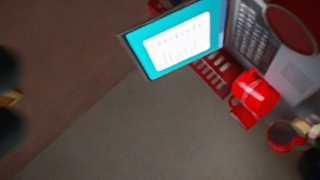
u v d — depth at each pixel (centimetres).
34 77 116.9
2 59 16.7
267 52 78.7
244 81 98.6
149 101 183.9
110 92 186.1
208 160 177.3
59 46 112.8
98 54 139.3
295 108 96.8
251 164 175.5
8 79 16.9
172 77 184.9
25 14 88.5
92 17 113.4
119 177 179.3
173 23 70.5
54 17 98.4
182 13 68.1
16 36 92.9
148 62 84.3
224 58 111.0
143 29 67.6
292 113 102.0
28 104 129.4
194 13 70.3
